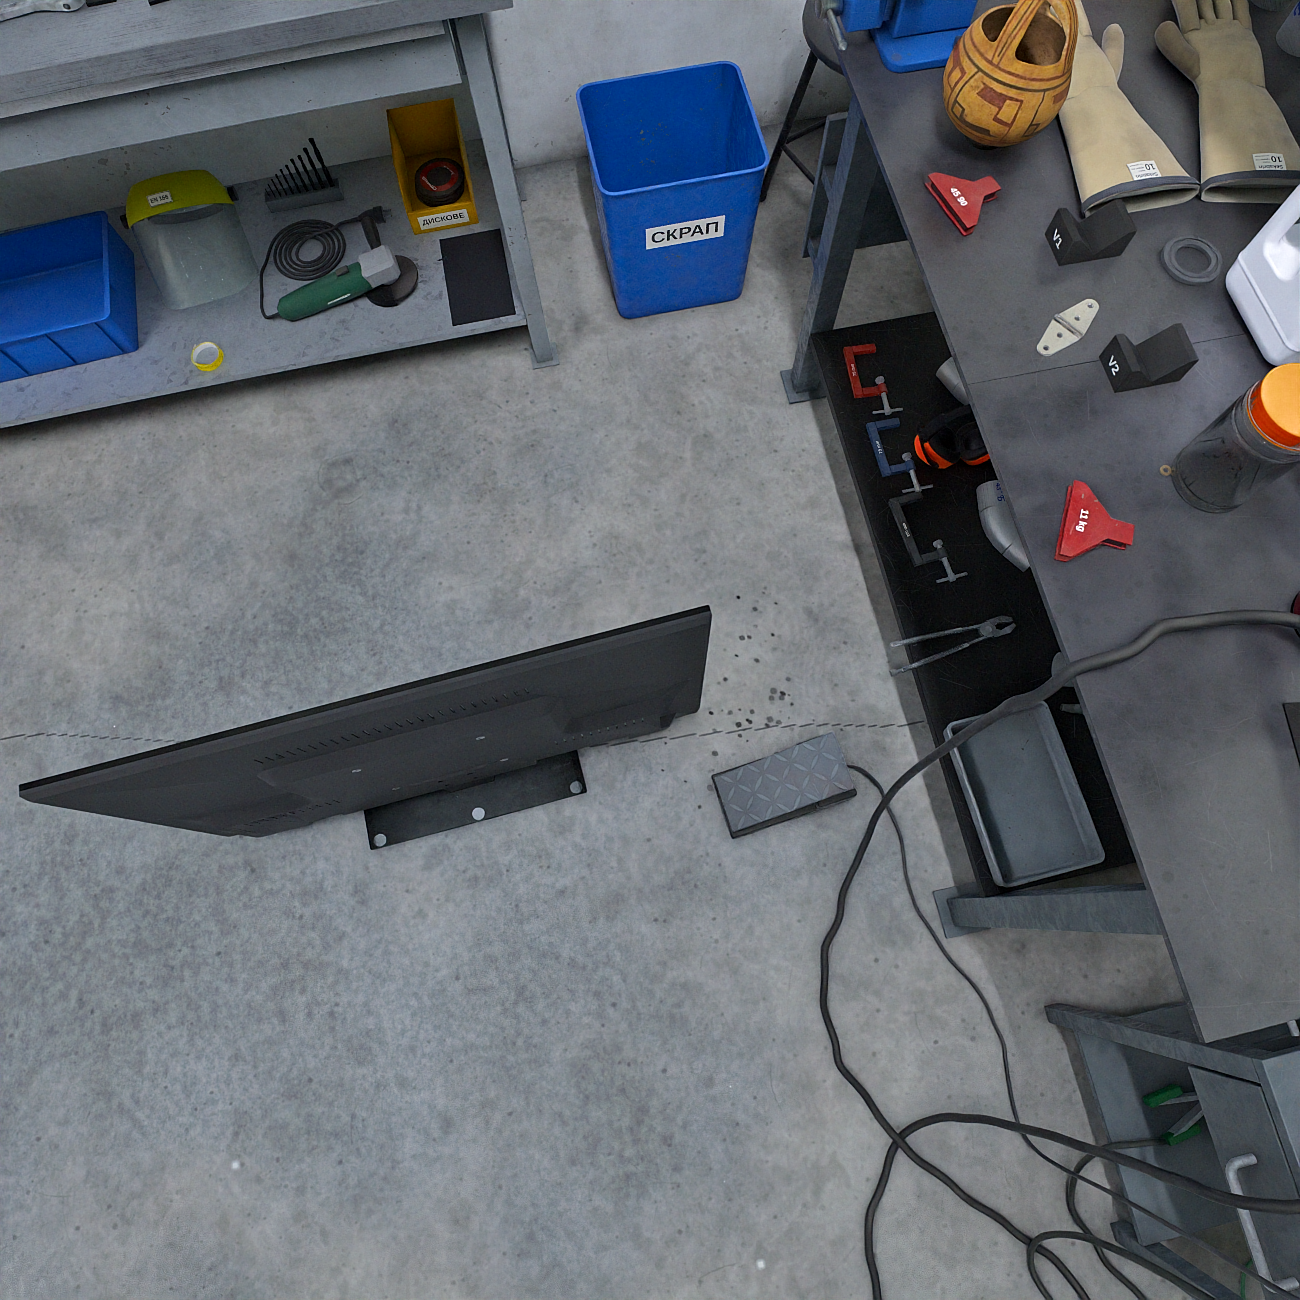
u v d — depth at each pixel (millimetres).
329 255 1906
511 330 2027
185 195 1723
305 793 1372
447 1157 1505
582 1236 1464
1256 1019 747
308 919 1631
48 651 1804
